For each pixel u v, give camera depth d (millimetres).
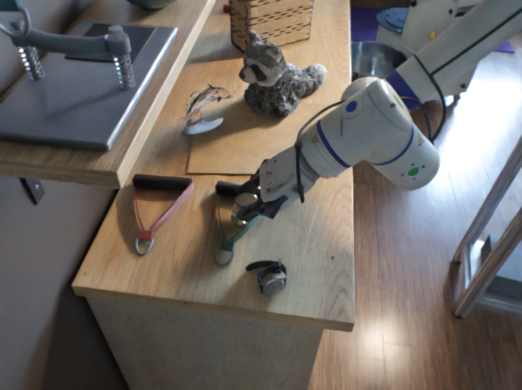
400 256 1950
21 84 579
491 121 2670
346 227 907
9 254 637
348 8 1658
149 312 871
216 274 820
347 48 1440
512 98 2851
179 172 1011
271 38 1388
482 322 1735
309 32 1453
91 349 958
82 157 499
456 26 810
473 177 2319
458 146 2496
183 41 696
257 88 1137
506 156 2444
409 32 2630
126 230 889
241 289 799
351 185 994
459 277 1879
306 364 943
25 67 624
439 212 2139
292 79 1107
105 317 913
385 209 2145
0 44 569
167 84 623
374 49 2804
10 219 630
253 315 785
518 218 1333
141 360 1047
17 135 507
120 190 967
